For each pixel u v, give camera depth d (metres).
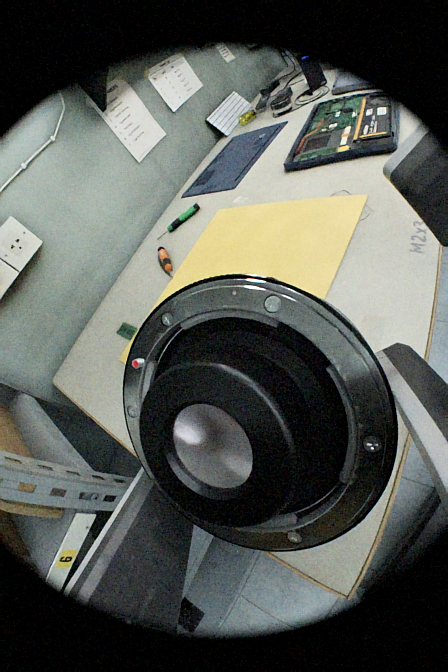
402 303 0.277
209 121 0.835
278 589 0.750
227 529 0.064
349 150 0.437
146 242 0.723
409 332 0.259
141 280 0.621
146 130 0.688
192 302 0.060
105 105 0.550
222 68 0.844
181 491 0.054
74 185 0.582
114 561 0.054
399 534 0.671
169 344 0.073
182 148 0.796
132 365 0.071
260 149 0.658
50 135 0.511
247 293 0.054
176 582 0.063
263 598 0.754
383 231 0.337
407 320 0.266
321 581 0.191
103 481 0.322
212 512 0.052
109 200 0.656
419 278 0.280
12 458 0.246
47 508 0.281
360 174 0.418
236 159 0.703
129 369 0.072
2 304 0.516
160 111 0.707
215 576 0.765
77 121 0.546
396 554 0.548
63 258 0.599
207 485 0.054
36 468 0.257
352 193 0.404
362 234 0.353
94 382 0.509
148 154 0.712
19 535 0.316
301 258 0.386
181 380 0.051
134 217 0.721
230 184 0.635
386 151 0.407
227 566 0.766
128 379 0.073
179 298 0.063
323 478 0.061
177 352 0.075
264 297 0.053
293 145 0.548
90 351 0.578
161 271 0.592
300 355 0.058
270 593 0.754
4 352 0.533
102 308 0.656
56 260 0.587
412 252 0.299
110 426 0.421
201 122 0.830
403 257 0.303
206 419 0.052
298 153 0.530
